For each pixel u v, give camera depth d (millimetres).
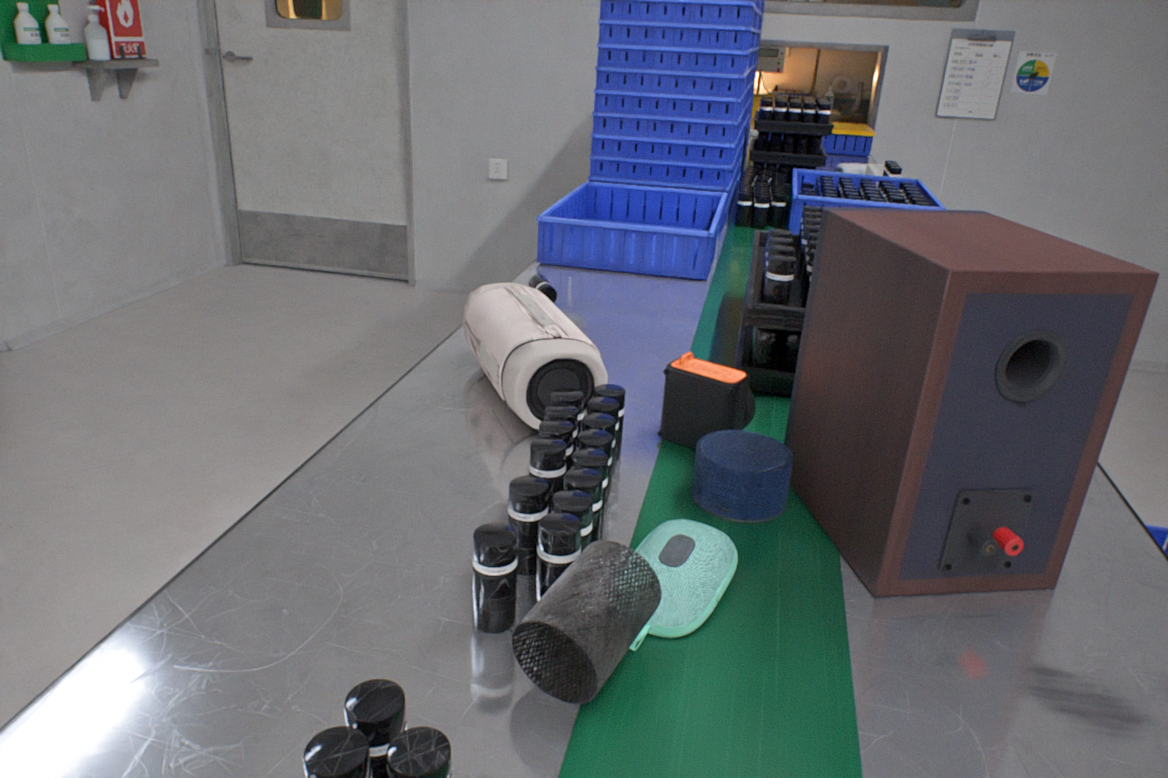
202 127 4074
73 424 2620
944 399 569
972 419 579
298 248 4295
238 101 4076
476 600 569
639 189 1772
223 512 2198
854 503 658
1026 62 3226
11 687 1604
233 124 4126
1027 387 578
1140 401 3197
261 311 3697
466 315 979
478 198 3919
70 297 3422
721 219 1690
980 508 607
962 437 584
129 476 2345
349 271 4279
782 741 496
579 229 1436
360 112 3960
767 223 1886
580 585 520
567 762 475
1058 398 582
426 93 3792
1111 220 3364
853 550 661
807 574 653
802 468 753
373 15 3781
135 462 2419
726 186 1759
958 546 618
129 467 2391
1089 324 562
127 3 3384
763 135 2211
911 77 3336
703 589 593
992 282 540
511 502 618
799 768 478
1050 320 557
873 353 627
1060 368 571
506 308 921
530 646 536
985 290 541
